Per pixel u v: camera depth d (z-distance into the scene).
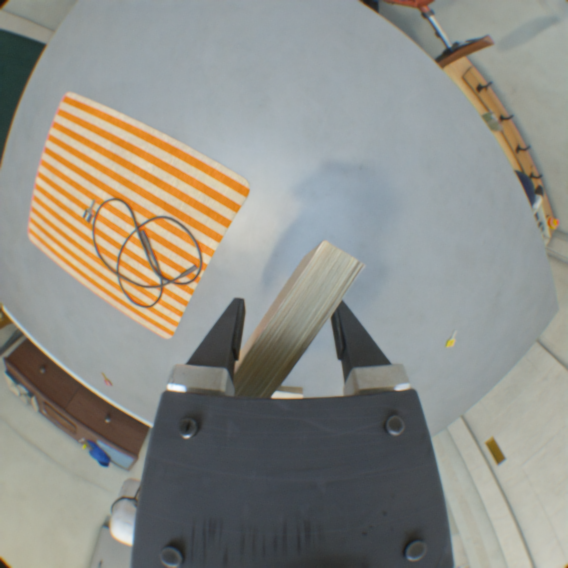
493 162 0.330
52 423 0.782
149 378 0.536
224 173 0.346
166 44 0.238
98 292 0.425
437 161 0.340
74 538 0.361
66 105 0.251
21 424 0.603
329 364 0.516
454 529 0.711
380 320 0.471
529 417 0.520
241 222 0.385
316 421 0.061
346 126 0.322
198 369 0.085
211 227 0.382
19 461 0.446
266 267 0.418
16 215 0.332
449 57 0.352
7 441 0.458
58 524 0.360
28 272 0.399
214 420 0.060
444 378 0.569
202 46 0.250
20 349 0.700
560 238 0.686
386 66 0.270
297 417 0.062
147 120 0.300
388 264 0.421
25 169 0.291
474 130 0.307
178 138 0.320
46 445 0.656
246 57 0.266
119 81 0.257
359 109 0.309
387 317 0.469
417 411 0.061
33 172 0.299
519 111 0.457
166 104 0.292
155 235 0.382
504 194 0.356
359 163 0.347
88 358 0.515
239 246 0.401
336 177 0.357
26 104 0.218
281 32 0.246
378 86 0.289
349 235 0.398
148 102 0.286
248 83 0.288
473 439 0.676
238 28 0.238
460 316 0.479
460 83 0.496
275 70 0.280
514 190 0.350
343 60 0.270
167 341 0.483
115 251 0.390
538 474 0.334
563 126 0.311
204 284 0.429
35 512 0.310
